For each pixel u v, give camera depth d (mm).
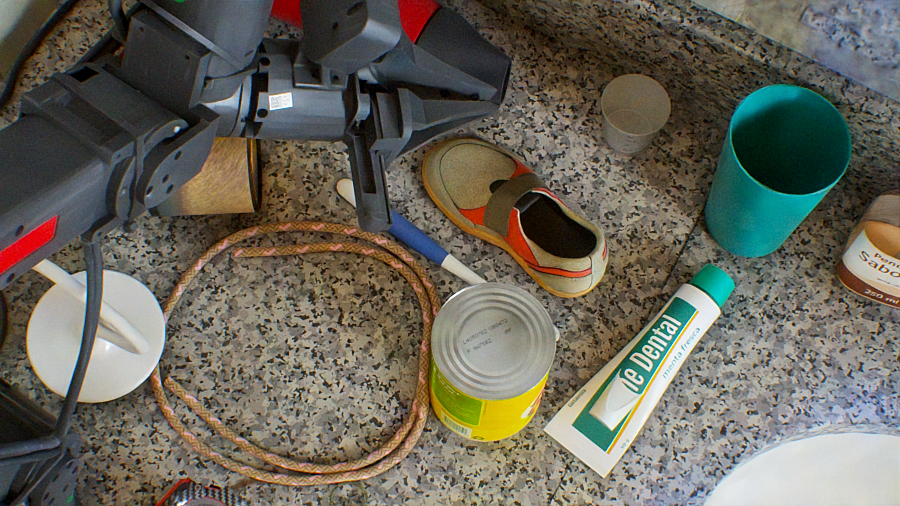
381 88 819
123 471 941
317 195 1021
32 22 1092
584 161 1040
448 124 859
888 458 1054
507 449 959
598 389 965
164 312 976
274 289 993
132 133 692
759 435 969
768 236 968
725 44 969
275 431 956
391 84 851
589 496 949
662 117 1056
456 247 1011
